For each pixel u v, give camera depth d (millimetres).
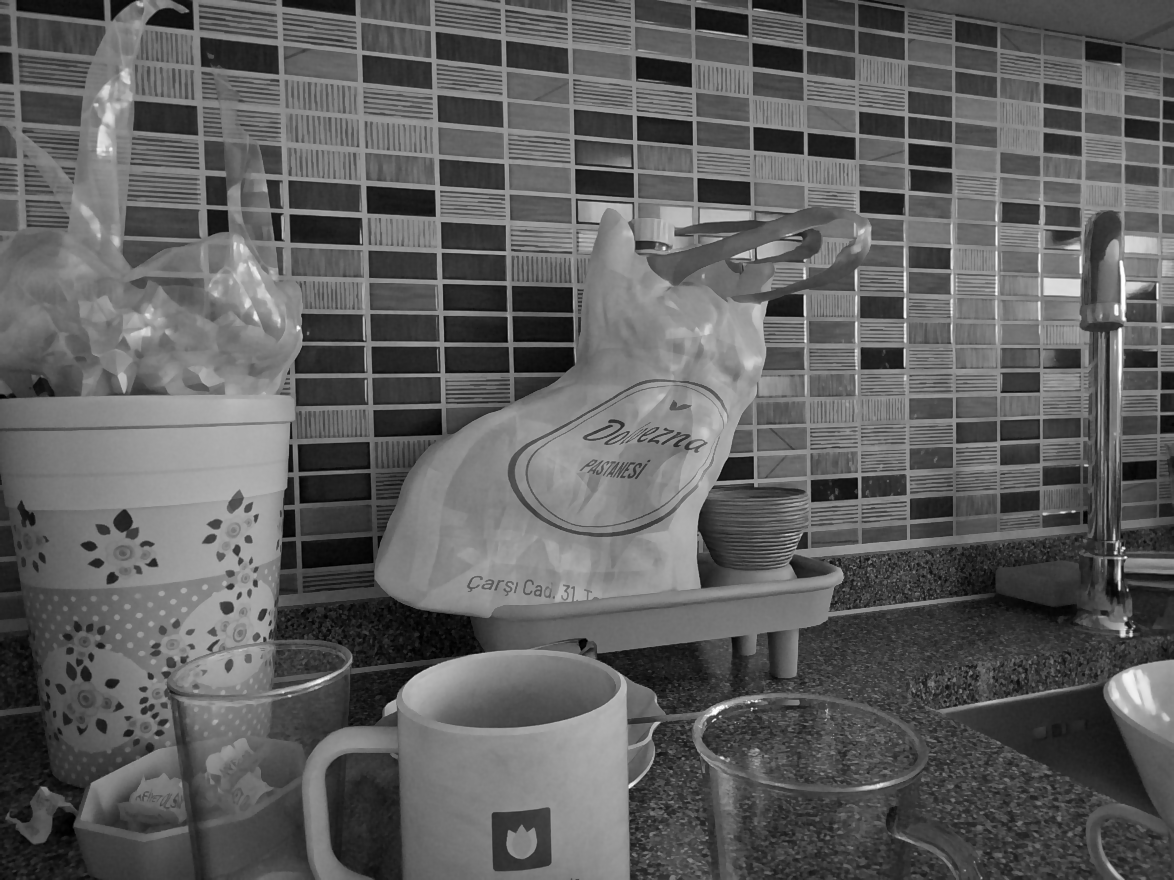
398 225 619
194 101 572
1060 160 825
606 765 258
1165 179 872
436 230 628
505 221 645
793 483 737
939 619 710
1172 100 871
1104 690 263
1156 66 862
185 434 410
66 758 420
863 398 758
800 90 726
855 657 610
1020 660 603
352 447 614
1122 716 240
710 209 702
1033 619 703
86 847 334
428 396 630
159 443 403
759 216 717
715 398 530
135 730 415
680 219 693
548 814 245
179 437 408
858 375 756
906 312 771
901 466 775
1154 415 878
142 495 402
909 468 778
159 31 563
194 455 414
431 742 249
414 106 620
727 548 567
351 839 331
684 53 689
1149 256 868
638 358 519
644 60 678
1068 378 838
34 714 529
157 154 565
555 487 495
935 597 768
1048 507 835
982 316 800
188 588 419
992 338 804
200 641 426
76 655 408
